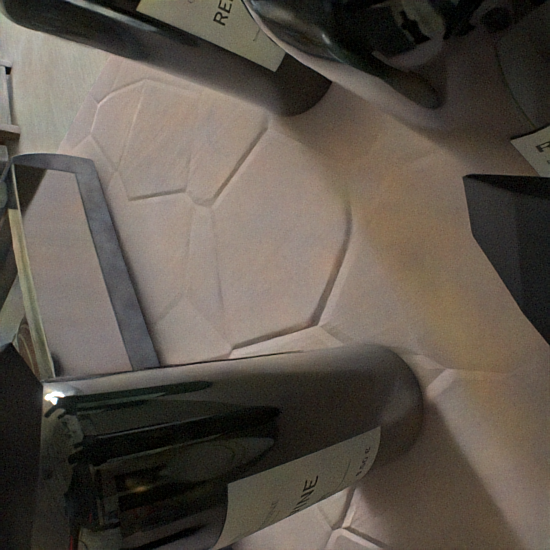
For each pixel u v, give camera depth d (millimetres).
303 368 218
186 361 410
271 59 275
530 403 229
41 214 428
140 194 468
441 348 264
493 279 246
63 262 414
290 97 310
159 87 458
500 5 57
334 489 211
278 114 337
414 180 278
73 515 118
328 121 321
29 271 385
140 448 137
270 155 354
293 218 338
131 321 428
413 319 276
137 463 134
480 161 121
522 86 77
